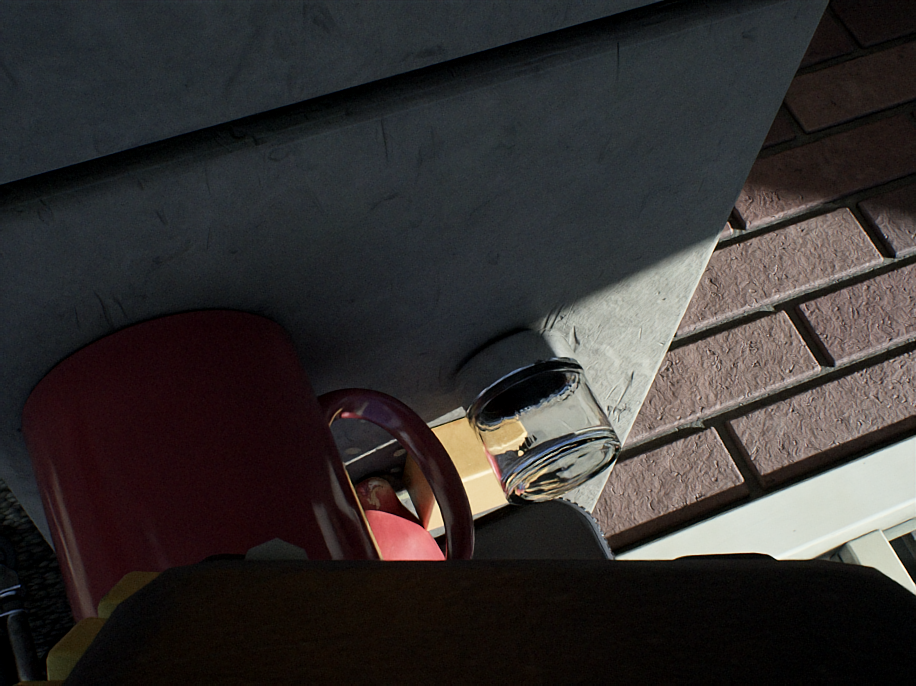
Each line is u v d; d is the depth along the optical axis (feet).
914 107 3.751
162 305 1.008
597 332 1.437
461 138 0.978
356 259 1.072
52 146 0.798
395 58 0.864
